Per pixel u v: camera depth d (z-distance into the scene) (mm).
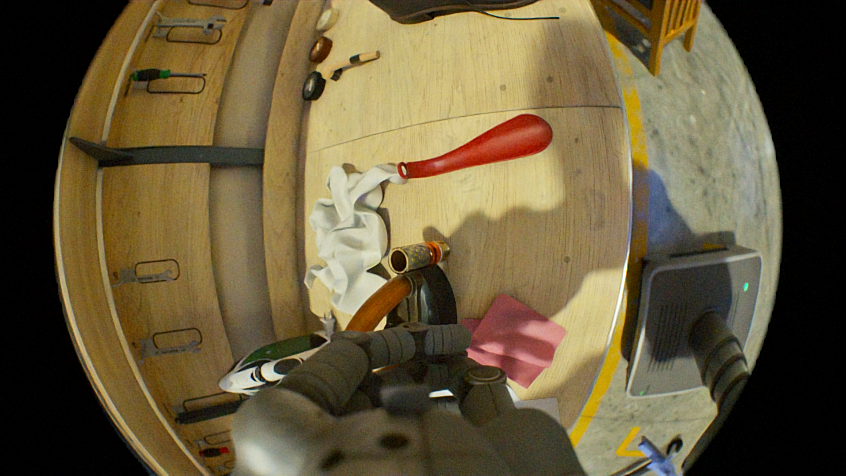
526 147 262
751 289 227
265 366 355
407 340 182
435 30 324
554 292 255
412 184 371
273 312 561
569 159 237
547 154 252
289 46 509
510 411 84
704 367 258
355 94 444
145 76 205
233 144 499
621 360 812
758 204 278
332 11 468
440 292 320
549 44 226
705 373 248
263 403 61
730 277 327
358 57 398
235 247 529
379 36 400
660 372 495
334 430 61
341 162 474
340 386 108
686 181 615
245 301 548
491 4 250
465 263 325
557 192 249
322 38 486
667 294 525
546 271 261
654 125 689
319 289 556
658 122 671
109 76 116
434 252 306
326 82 510
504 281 293
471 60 295
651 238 755
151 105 268
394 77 381
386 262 412
